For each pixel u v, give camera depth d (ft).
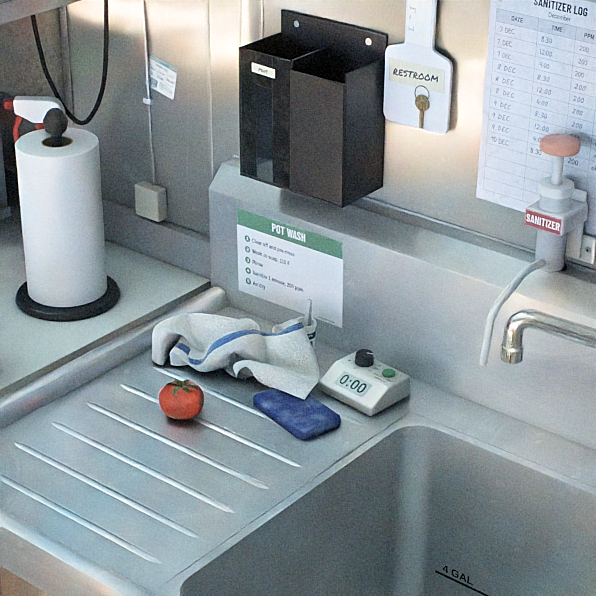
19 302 7.155
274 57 6.338
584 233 6.029
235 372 6.546
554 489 5.979
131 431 6.239
